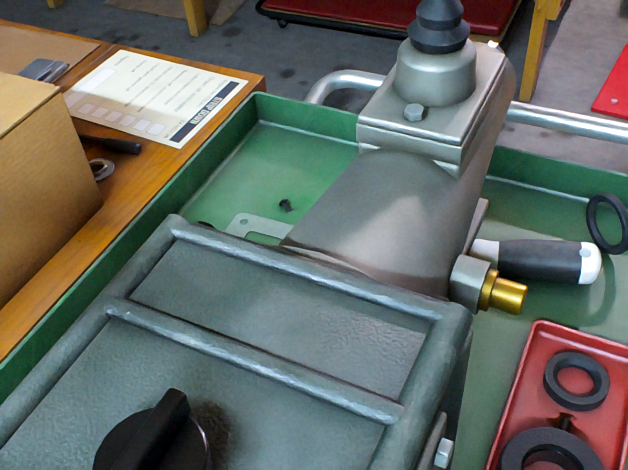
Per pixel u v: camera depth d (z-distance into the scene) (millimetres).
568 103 2042
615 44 2249
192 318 296
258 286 306
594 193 626
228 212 660
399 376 268
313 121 725
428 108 420
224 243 321
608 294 556
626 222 548
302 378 265
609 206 625
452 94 416
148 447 222
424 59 408
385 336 282
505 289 385
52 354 283
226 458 249
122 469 216
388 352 276
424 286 362
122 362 282
